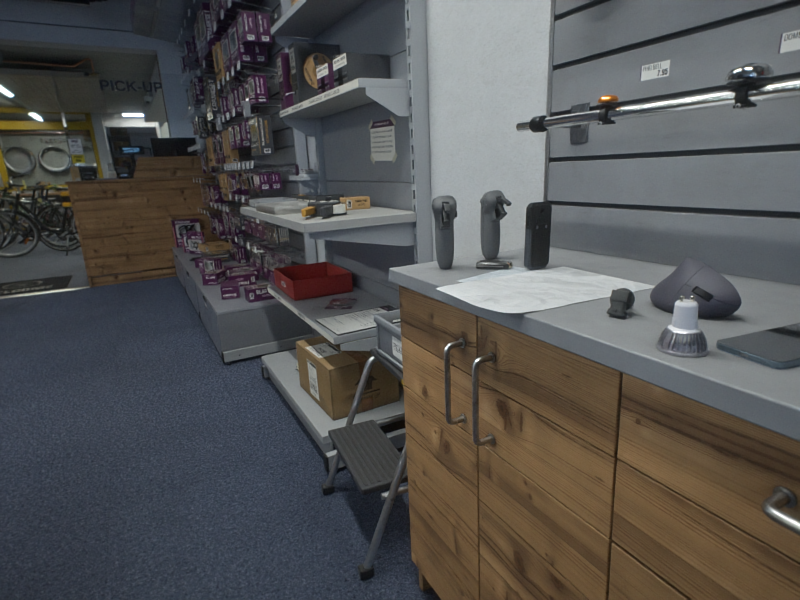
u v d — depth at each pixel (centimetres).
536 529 79.5
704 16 84.9
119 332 357.3
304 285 222.5
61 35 519.9
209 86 374.8
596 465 65.9
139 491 176.5
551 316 69.4
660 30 91.7
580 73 108.1
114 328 367.4
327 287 227.7
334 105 200.7
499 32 132.7
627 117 86.4
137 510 166.6
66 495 176.8
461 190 158.7
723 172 85.9
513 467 82.4
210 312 304.3
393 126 184.2
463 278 94.5
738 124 82.8
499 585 92.0
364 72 174.9
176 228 525.2
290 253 324.7
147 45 554.8
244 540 150.4
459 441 96.3
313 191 278.0
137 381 270.5
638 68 96.4
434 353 99.3
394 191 191.8
